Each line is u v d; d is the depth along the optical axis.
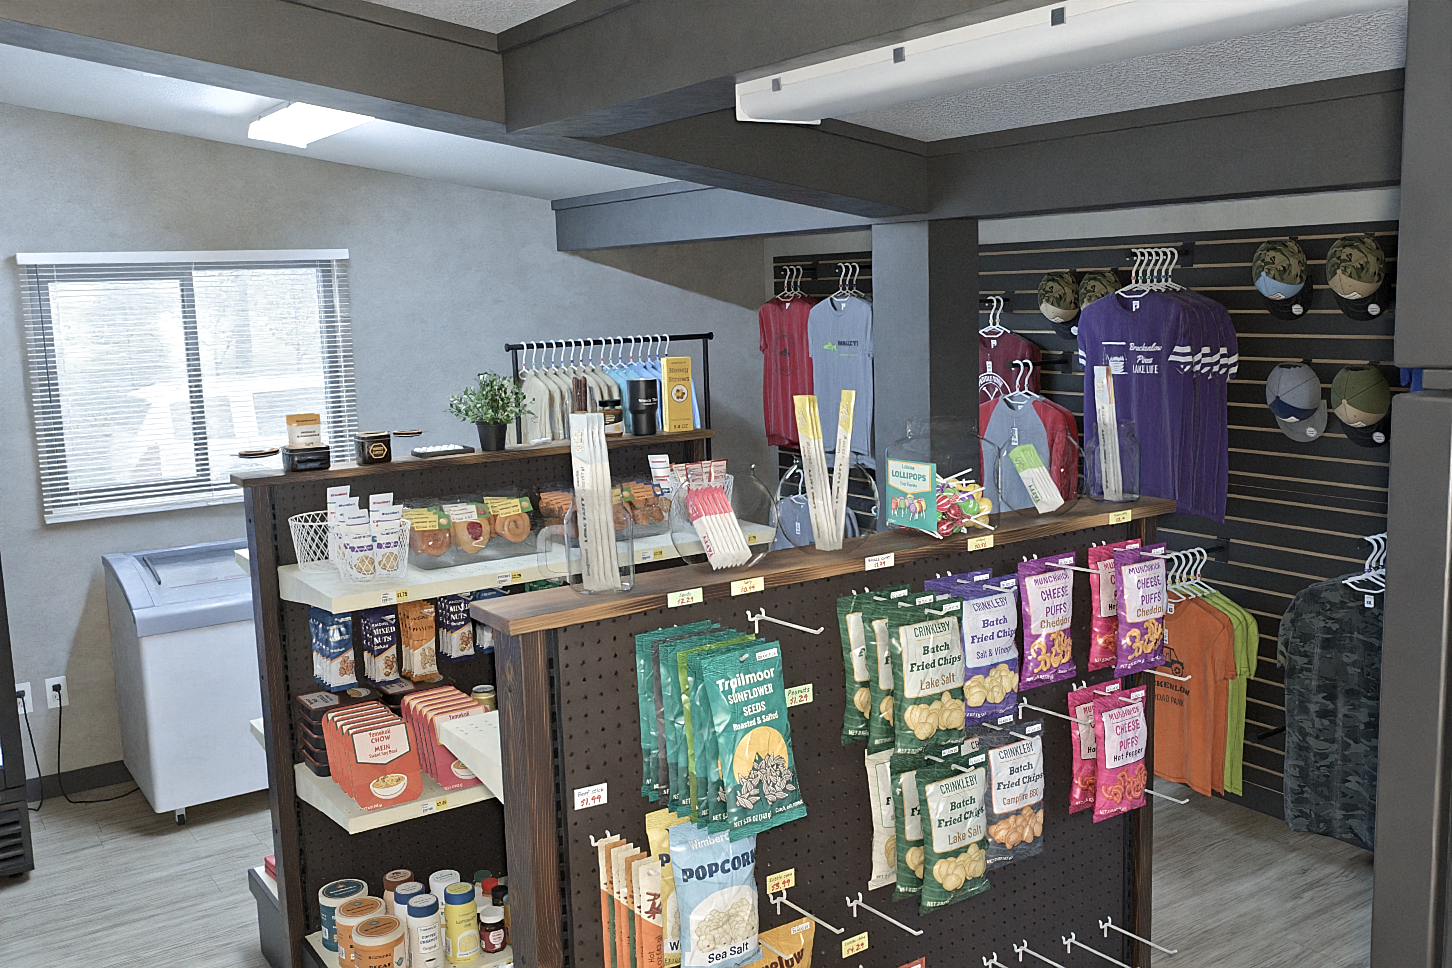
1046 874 2.421
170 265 5.088
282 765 3.294
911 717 1.950
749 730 1.734
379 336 5.501
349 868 3.439
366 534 3.030
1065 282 4.808
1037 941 2.426
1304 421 4.146
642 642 1.867
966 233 3.992
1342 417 3.952
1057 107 3.282
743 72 2.333
